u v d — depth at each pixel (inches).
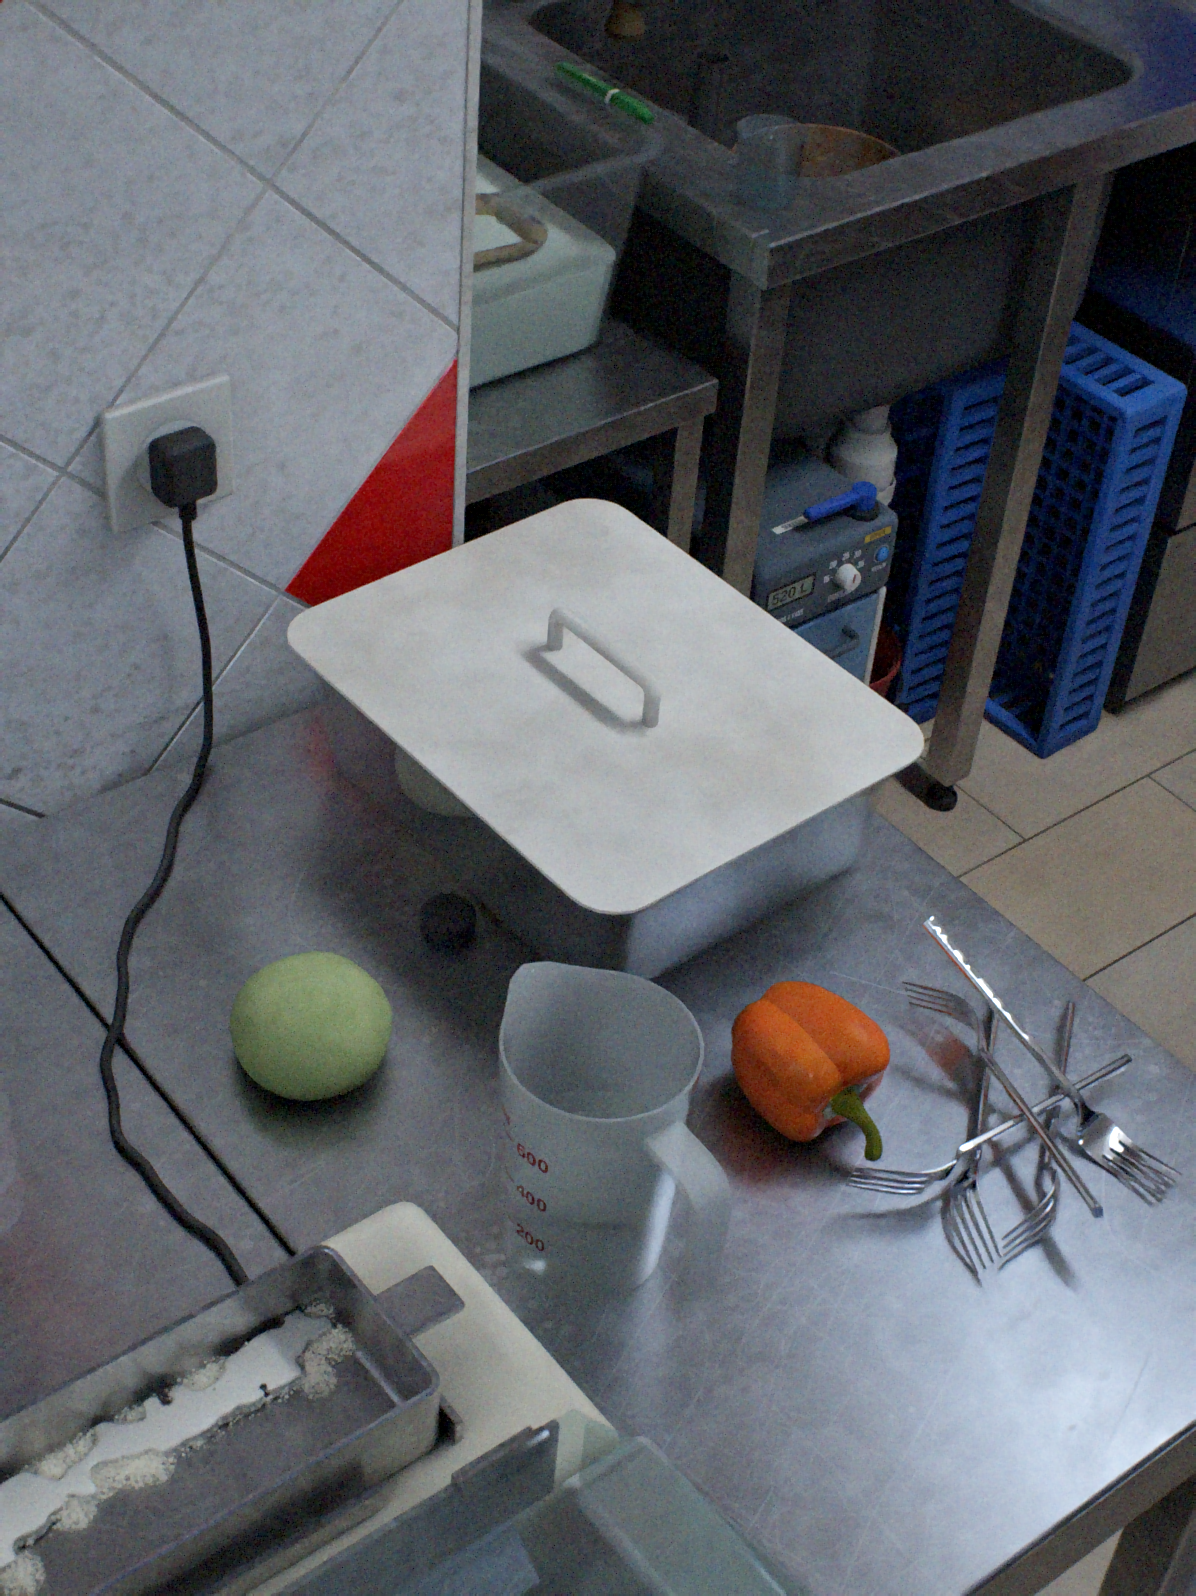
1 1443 34.48
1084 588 107.47
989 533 100.62
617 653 55.25
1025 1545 44.42
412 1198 49.57
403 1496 35.55
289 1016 50.34
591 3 95.73
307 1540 34.43
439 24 53.06
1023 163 85.57
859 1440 45.88
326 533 59.96
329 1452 34.15
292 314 55.16
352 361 57.16
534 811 52.82
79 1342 46.36
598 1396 46.23
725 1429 45.86
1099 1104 52.84
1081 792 112.70
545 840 52.13
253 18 49.92
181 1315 46.99
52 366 51.74
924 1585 43.64
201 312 53.46
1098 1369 47.50
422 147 54.76
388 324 57.22
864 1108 50.56
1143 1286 49.13
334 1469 34.47
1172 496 108.30
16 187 48.65
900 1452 45.74
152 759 60.61
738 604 59.13
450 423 60.47
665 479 85.41
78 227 50.14
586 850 51.98
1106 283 106.55
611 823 52.70
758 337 82.71
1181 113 89.91
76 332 51.63
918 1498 45.00
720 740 55.11
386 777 59.48
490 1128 51.13
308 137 52.57
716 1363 46.99
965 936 56.59
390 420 59.08
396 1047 52.71
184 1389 36.16
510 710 55.42
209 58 49.80
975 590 102.71
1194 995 102.99
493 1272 48.28
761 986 54.89
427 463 60.77
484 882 56.87
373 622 57.58
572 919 56.12
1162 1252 49.83
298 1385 36.67
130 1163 49.76
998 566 101.32
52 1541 34.44
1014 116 99.49
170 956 54.33
